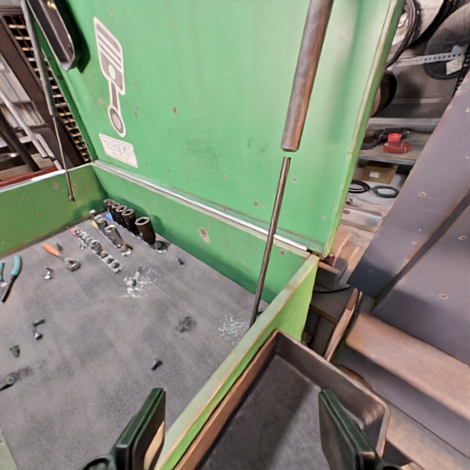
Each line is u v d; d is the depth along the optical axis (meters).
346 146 0.246
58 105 3.821
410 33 1.602
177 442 0.174
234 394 0.223
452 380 0.315
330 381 0.242
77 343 0.428
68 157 4.305
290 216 0.345
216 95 0.330
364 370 0.374
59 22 0.514
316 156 0.274
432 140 0.253
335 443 0.103
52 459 0.305
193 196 0.494
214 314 0.447
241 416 0.255
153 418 0.109
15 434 0.331
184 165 0.469
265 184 0.348
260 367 0.264
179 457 0.185
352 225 0.755
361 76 0.210
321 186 0.288
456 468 0.322
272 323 0.252
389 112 2.740
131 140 0.574
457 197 0.265
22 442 0.323
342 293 0.559
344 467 0.096
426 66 1.717
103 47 0.462
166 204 0.534
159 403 0.117
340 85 0.224
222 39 0.284
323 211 0.303
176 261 0.581
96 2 0.413
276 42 0.244
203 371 0.365
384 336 0.367
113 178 0.697
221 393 0.208
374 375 0.363
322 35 0.169
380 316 0.383
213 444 0.230
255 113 0.301
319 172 0.281
